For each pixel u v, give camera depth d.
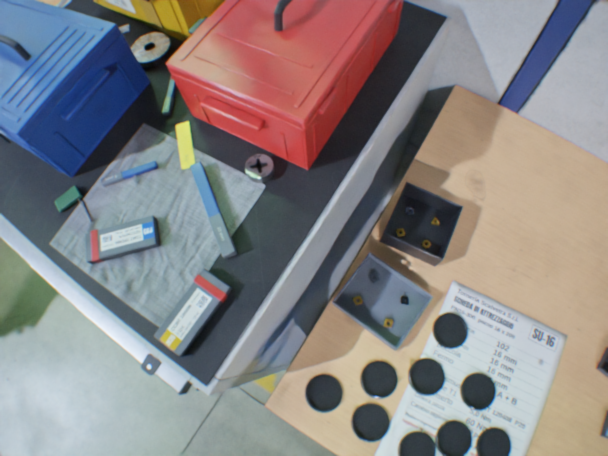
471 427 0.499
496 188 0.633
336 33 0.441
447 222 0.613
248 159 0.497
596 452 0.464
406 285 0.581
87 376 1.418
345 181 0.496
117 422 1.346
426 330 0.557
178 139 0.534
